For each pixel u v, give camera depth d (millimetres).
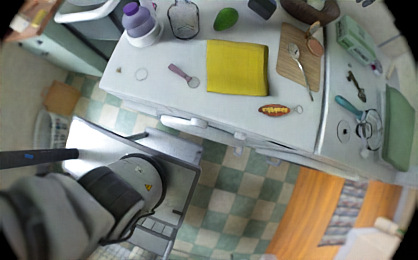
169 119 602
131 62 346
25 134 886
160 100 342
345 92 344
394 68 351
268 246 1220
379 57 351
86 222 101
